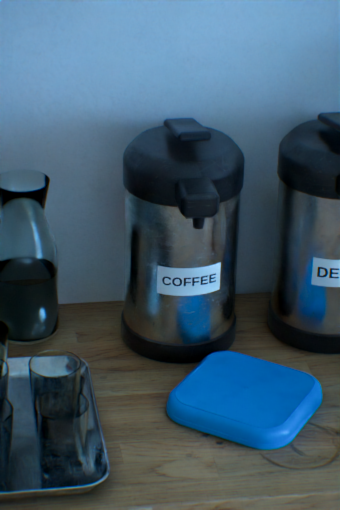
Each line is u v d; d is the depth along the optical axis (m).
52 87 1.948
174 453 1.775
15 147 1.980
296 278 1.963
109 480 1.722
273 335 2.038
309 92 2.014
